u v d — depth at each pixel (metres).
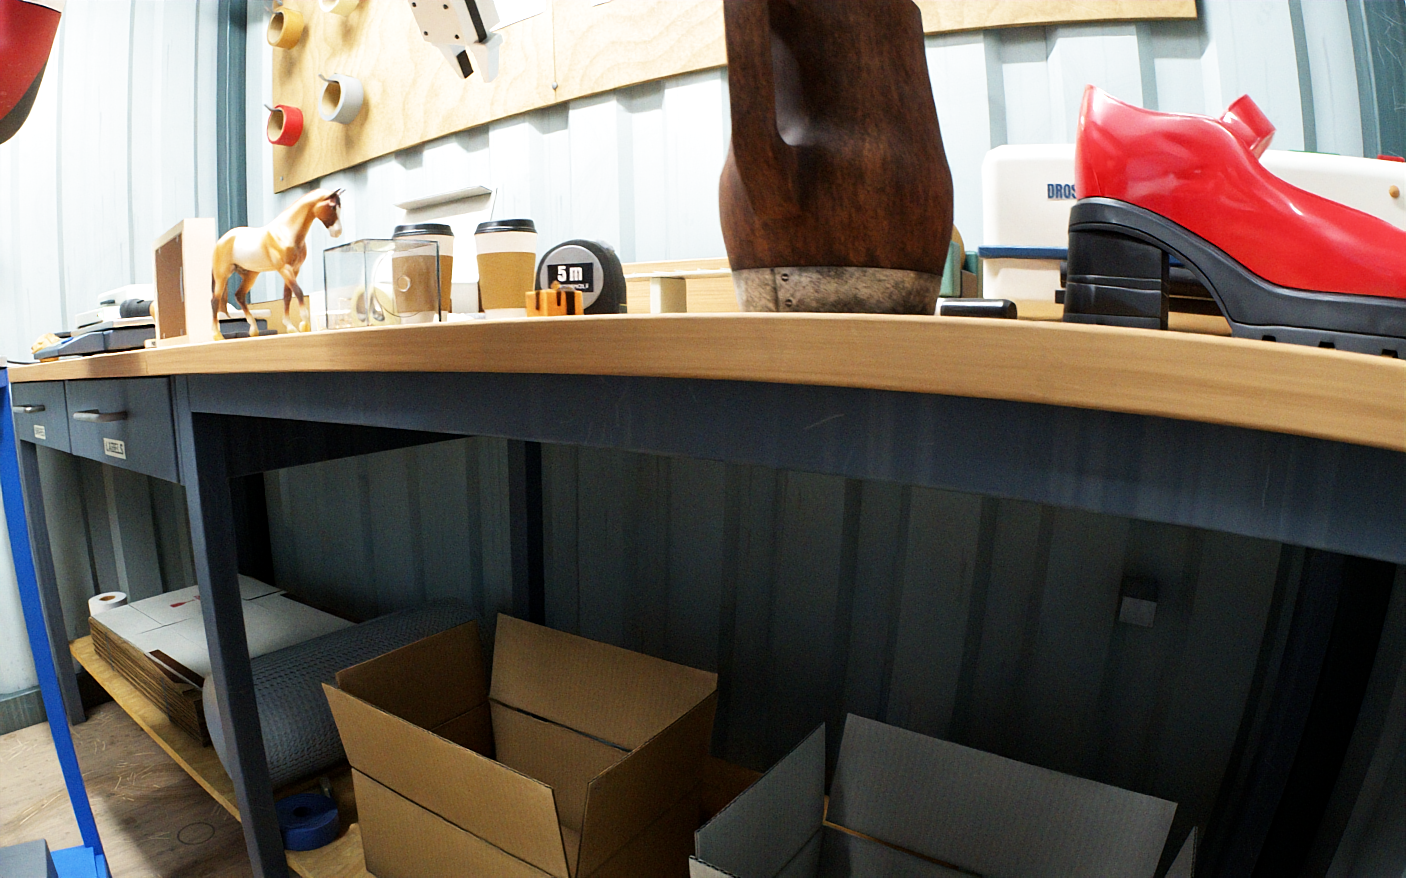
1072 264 0.348
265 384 0.702
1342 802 0.532
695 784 0.880
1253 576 0.672
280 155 1.782
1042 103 0.744
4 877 0.845
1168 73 0.629
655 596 1.309
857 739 0.765
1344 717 0.572
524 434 0.488
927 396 0.317
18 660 1.746
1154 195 0.298
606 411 0.441
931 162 0.336
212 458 0.866
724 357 0.340
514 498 1.282
